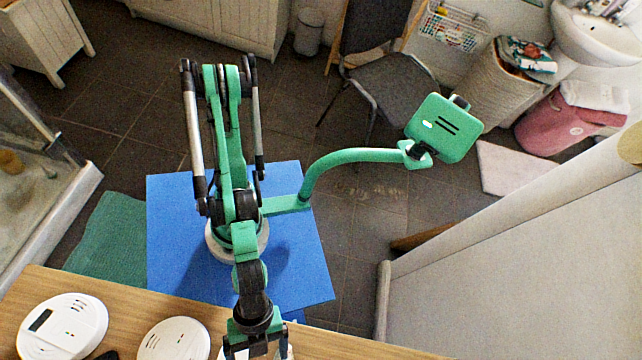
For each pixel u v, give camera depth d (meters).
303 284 0.687
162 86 1.769
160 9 1.874
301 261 0.712
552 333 0.577
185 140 1.632
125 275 1.246
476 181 2.025
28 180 1.257
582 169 0.609
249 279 0.364
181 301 0.549
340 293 1.437
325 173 1.753
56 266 1.210
